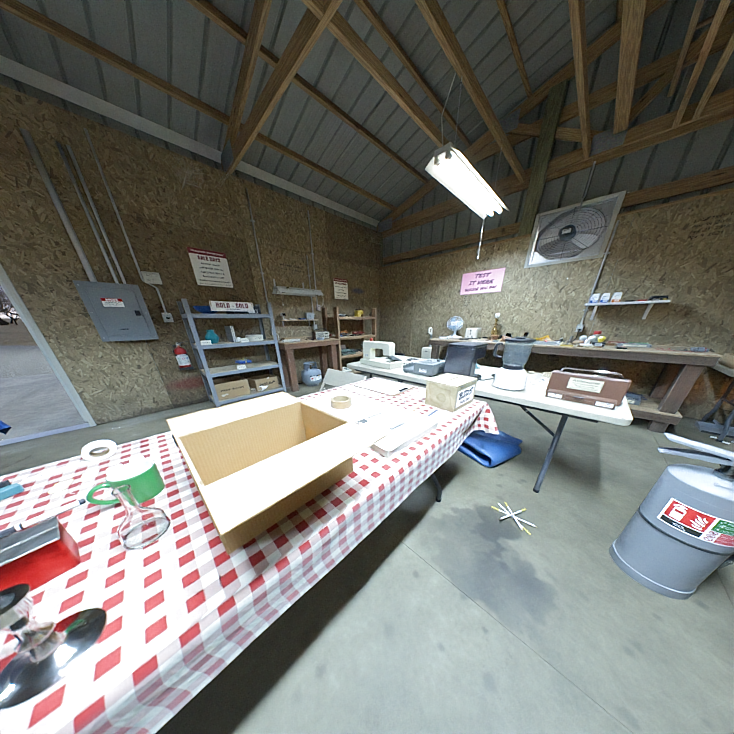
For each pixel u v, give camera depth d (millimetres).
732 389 2002
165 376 2478
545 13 1821
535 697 597
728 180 1794
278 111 2150
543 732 546
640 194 2096
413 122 2482
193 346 2460
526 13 1805
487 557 948
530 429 2036
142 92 1830
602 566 909
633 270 2192
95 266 1946
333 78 1974
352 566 919
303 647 693
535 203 2543
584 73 1471
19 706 239
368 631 727
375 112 2308
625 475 1430
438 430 824
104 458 675
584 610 773
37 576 343
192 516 471
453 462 1579
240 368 2651
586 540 1016
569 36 1997
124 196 1953
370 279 4188
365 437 459
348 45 1291
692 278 1979
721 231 1825
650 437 1878
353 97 2142
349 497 517
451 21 1765
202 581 353
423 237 3661
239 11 1526
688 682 618
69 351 1971
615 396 1016
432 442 744
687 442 716
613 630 723
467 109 2454
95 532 437
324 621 752
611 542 1005
